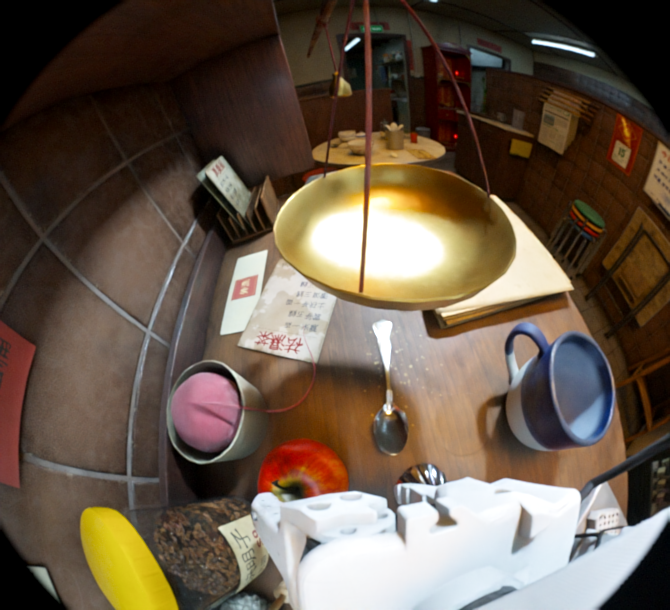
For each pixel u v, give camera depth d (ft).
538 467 0.398
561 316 0.618
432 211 0.479
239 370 0.780
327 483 0.389
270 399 0.704
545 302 0.668
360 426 0.612
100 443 0.306
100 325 0.405
